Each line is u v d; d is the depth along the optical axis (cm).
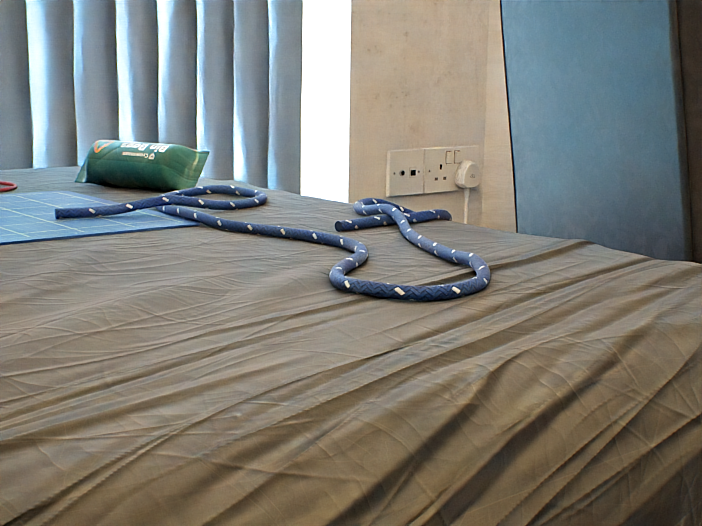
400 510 48.3
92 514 41.6
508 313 70.9
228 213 112.1
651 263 88.9
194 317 68.2
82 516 41.4
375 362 59.0
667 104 135.9
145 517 42.5
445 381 55.9
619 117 145.7
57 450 45.0
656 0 133.9
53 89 168.4
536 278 81.6
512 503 52.5
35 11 165.4
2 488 41.5
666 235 141.3
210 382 54.3
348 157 198.6
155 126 179.3
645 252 146.1
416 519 48.5
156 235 98.0
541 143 165.1
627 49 141.1
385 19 199.2
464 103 214.8
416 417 52.1
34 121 168.2
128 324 65.0
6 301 71.3
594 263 88.1
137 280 78.9
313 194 204.4
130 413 49.4
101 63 172.5
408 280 79.8
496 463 52.4
